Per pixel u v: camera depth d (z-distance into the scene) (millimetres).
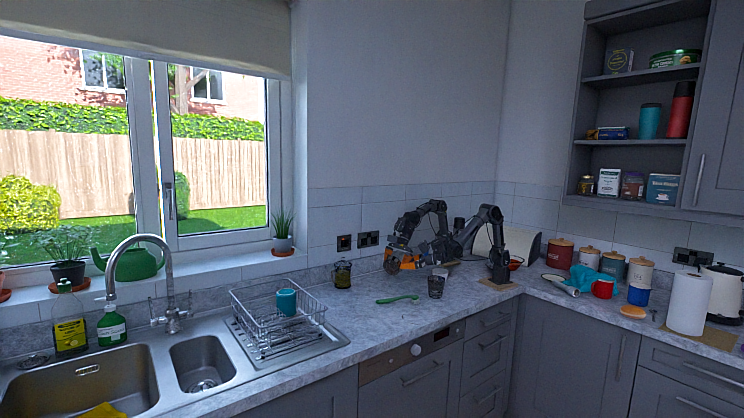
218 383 1153
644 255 1871
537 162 2308
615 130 1750
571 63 2097
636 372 1447
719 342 1286
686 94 1538
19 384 983
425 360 1417
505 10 2343
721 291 1432
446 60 2066
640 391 1441
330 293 1622
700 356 1282
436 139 2114
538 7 2228
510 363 1884
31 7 1067
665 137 1746
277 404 1010
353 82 1692
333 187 1711
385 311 1455
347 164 1741
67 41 1121
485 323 1607
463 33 2122
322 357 1116
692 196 1460
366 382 1223
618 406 1510
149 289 1277
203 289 1392
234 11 1420
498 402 1865
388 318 1394
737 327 1410
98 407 1102
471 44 2182
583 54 1769
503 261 1734
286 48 1572
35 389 1015
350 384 1176
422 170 2079
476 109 2309
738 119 1342
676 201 1519
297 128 1656
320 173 1654
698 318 1313
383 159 1880
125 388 1154
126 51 1217
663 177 1624
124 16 1206
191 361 1206
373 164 1843
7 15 1039
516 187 2433
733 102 1350
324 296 1587
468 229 1640
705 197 1428
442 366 1510
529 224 2377
